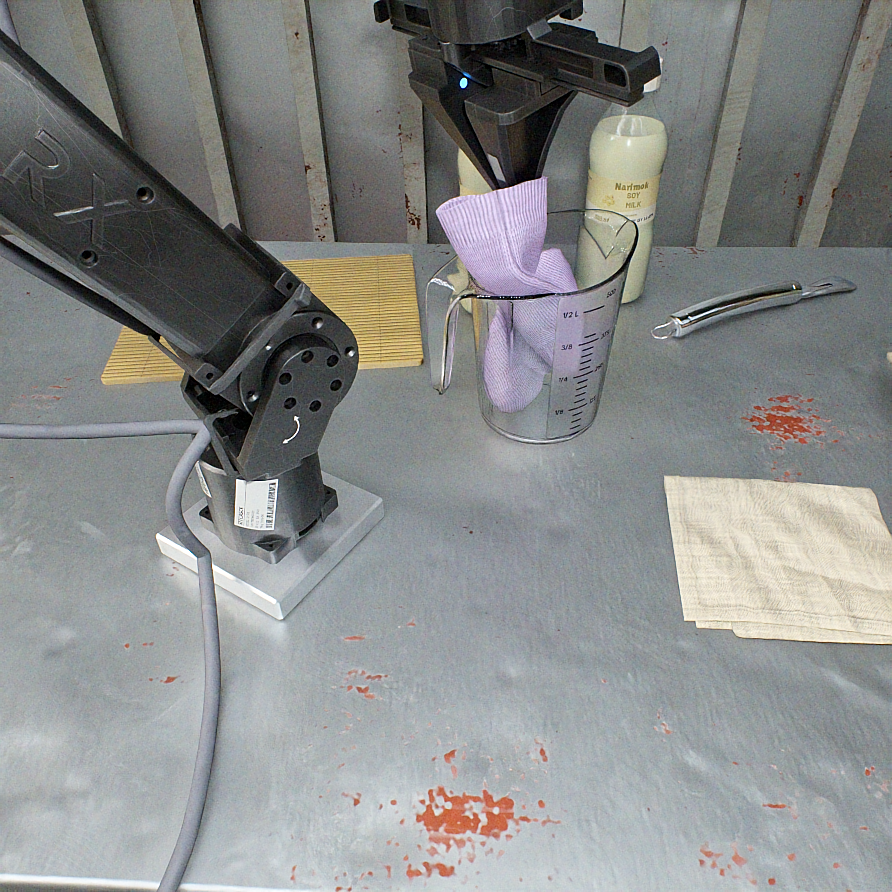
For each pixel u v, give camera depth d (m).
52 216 0.268
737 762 0.336
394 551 0.432
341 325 0.356
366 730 0.351
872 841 0.312
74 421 0.529
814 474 0.473
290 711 0.359
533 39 0.334
